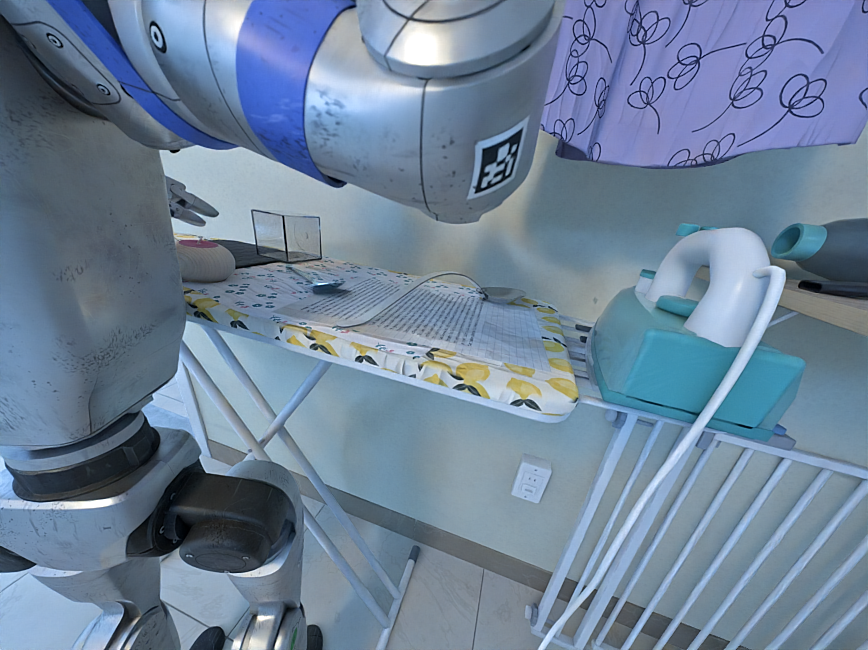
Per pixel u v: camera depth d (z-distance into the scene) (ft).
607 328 0.943
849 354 1.526
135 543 0.911
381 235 2.016
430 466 2.766
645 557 2.164
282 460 3.457
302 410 2.992
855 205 1.313
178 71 0.368
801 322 1.532
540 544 2.745
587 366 0.988
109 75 0.447
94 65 0.435
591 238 1.660
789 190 1.355
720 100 0.858
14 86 0.448
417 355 0.877
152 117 0.503
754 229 1.443
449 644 2.525
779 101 0.749
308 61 0.308
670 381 0.699
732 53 0.828
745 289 0.608
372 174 0.349
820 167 1.299
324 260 1.900
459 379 0.829
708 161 0.888
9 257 0.495
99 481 0.861
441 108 0.276
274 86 0.318
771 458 1.841
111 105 0.484
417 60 0.264
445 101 0.273
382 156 0.321
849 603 2.070
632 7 0.830
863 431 1.641
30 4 0.378
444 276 1.999
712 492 2.044
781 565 2.109
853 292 0.960
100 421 0.730
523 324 1.255
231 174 2.170
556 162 1.570
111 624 1.438
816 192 1.332
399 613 2.671
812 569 2.052
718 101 0.862
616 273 1.692
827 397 1.628
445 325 1.126
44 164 0.495
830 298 0.898
